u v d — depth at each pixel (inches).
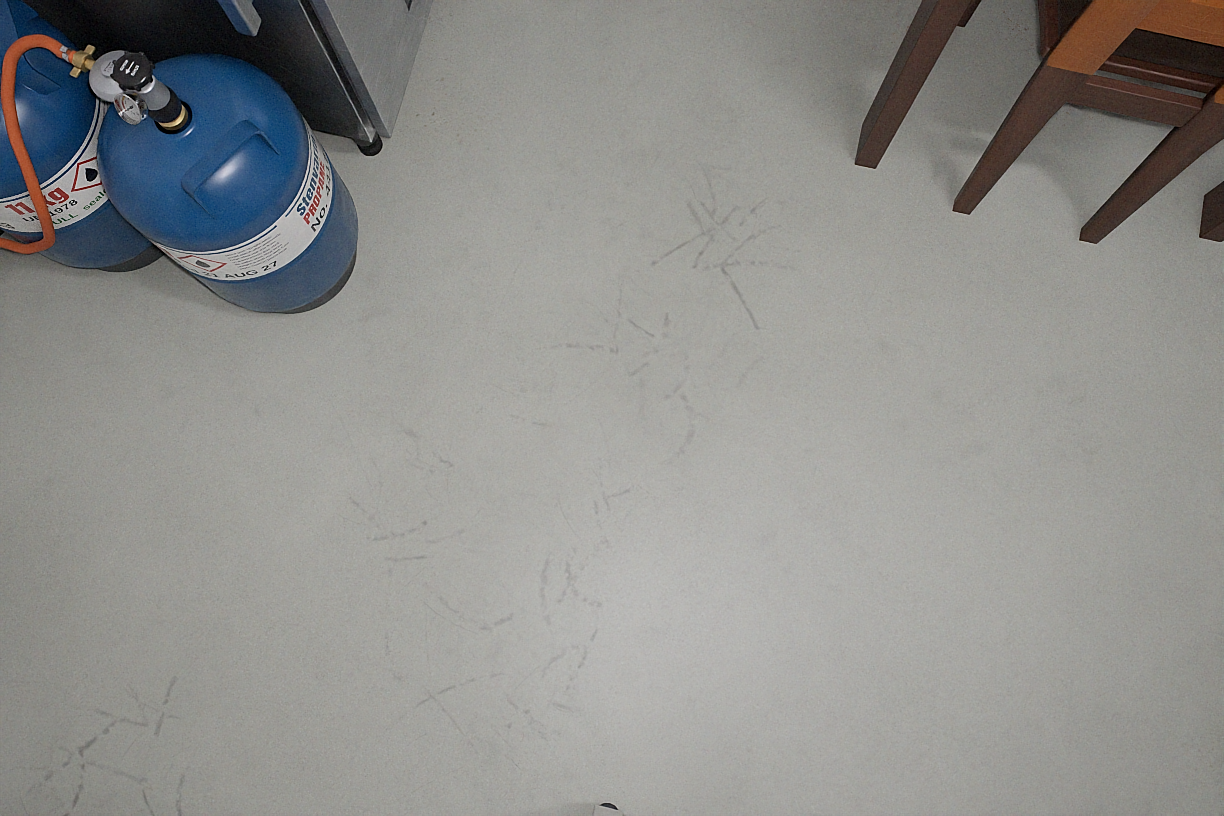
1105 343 69.73
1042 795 63.49
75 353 70.59
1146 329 69.91
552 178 72.93
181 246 55.25
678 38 75.21
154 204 53.08
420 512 67.86
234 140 51.26
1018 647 65.44
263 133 51.85
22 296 71.55
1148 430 68.38
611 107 74.08
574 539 67.34
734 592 66.45
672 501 67.79
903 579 66.48
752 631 65.89
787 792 63.73
